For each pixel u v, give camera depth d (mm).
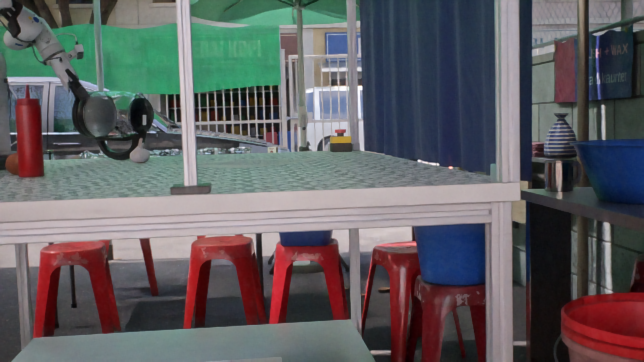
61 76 2372
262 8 5353
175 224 1128
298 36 4836
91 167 2001
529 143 1169
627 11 3045
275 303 3155
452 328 3419
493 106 1285
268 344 2476
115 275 4882
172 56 9360
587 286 3286
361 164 1780
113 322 3536
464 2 1464
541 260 2136
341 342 2475
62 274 4967
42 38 2375
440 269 2443
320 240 3121
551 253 2063
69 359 2375
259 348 2435
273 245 5914
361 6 2609
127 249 5915
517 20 1146
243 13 5356
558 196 2029
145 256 4245
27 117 1633
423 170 1504
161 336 2607
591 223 3353
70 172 1791
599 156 1804
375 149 2472
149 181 1412
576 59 3392
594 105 3280
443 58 1597
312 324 2707
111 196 1119
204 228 1126
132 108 2327
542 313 2143
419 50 1813
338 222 1149
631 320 1327
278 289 3152
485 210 1183
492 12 1281
